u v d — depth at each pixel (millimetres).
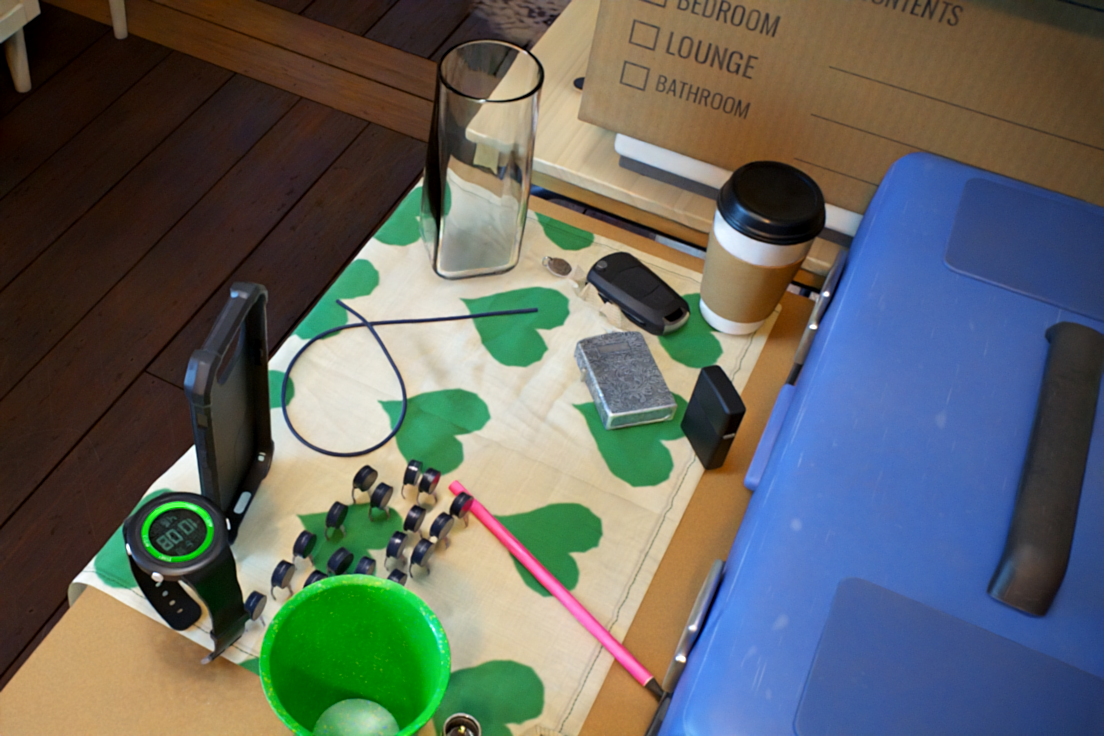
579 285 834
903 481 514
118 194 2003
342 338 800
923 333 569
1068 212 624
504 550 698
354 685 619
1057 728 441
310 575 652
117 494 1619
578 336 807
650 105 845
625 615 673
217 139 2101
